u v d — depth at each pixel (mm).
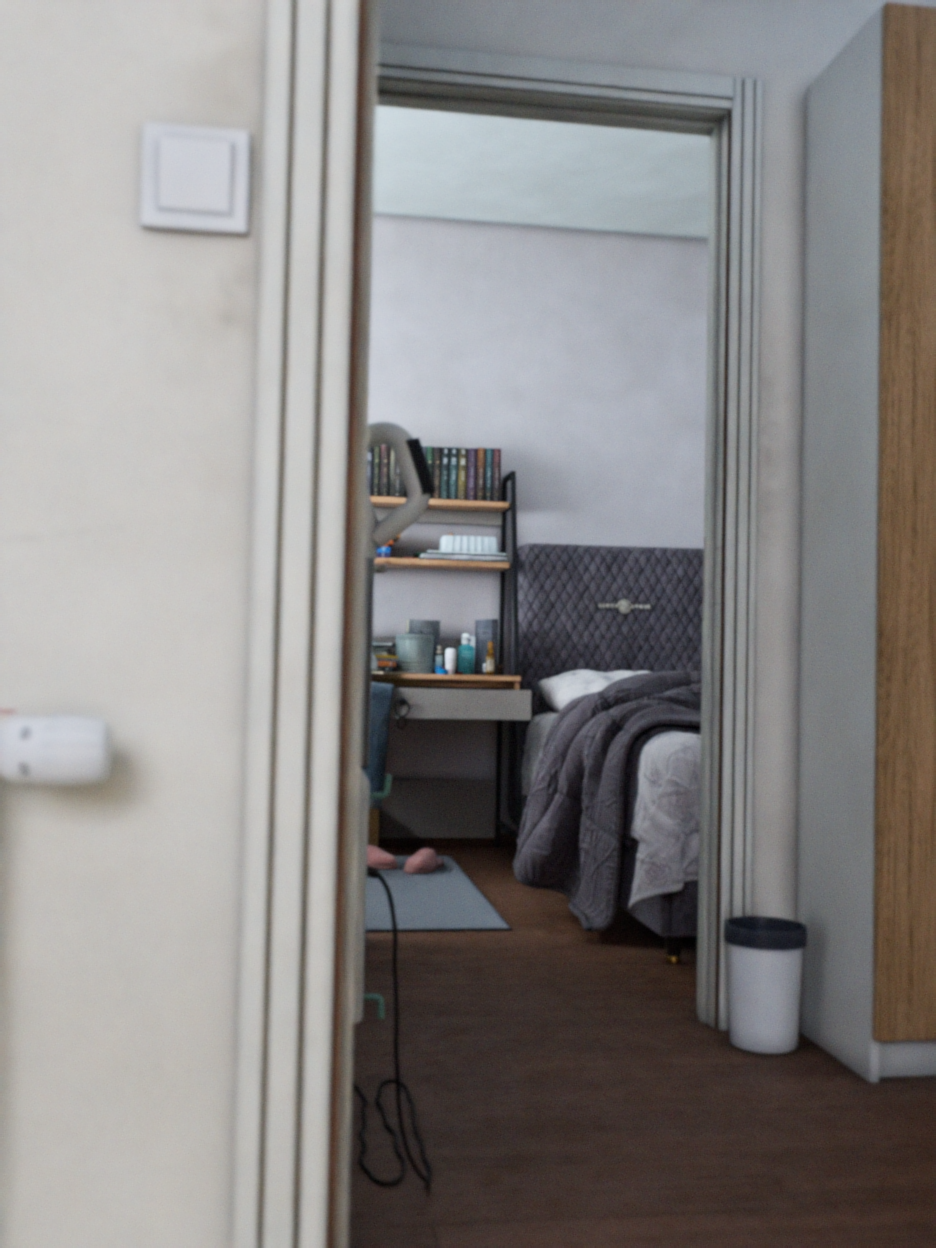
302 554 961
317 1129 950
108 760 884
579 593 5326
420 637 5076
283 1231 941
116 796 949
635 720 3626
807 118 2790
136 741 953
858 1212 1792
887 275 2408
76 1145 936
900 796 2376
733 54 2790
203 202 962
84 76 964
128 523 958
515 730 5004
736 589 2737
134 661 955
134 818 951
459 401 5491
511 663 5398
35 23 960
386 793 1674
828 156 2672
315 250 971
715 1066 2446
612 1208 1787
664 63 2764
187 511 965
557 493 5545
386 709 4577
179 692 959
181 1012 951
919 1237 1716
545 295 5567
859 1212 1792
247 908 947
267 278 964
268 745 951
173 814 955
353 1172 1895
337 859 972
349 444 984
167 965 951
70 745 861
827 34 2826
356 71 995
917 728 2386
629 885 3551
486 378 5513
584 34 2738
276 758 955
